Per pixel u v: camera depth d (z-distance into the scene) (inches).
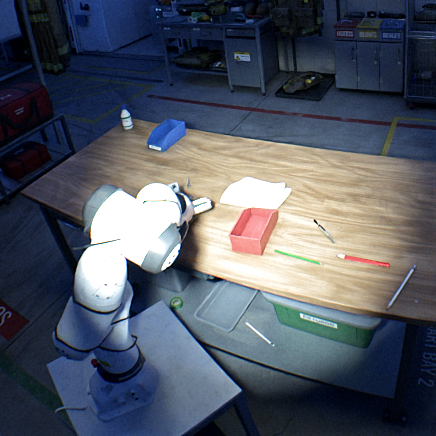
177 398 34.13
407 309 38.74
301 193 60.49
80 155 73.39
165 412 32.41
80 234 96.16
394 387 48.76
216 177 65.70
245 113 163.54
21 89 118.88
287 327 61.18
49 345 62.69
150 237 27.60
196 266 47.33
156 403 33.34
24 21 122.02
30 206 106.56
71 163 70.56
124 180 65.30
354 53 167.22
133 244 27.09
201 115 163.99
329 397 55.37
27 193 60.89
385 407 52.57
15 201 108.45
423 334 65.63
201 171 67.55
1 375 53.89
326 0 187.25
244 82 180.09
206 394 34.81
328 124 150.19
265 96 178.38
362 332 53.74
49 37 124.14
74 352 26.86
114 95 189.56
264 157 70.93
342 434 48.74
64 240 66.63
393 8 177.34
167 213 31.72
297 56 202.33
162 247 27.46
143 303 65.97
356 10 183.75
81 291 26.16
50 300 73.96
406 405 52.40
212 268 46.47
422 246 47.60
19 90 118.57
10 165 113.16
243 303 66.36
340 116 155.57
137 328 42.88
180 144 76.68
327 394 55.95
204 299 67.43
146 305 65.55
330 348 56.64
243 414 36.54
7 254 86.28
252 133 147.41
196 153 73.28
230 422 47.15
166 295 68.11
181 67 194.35
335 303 40.68
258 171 66.86
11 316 67.95
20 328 65.38
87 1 253.04
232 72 180.63
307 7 163.42
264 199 57.46
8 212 103.01
